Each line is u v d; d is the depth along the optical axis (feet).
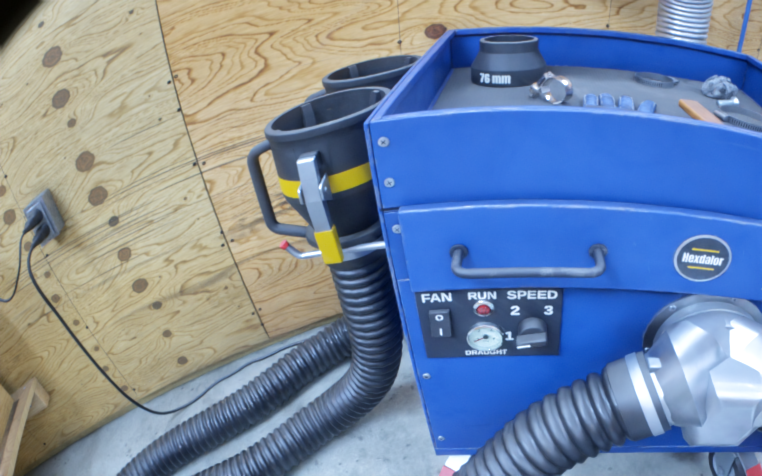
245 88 1.737
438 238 1.391
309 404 2.857
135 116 1.438
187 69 1.410
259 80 1.742
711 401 1.611
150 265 2.315
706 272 1.532
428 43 2.008
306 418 2.809
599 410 1.700
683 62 2.139
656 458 3.110
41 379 2.288
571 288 1.664
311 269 3.083
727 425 1.701
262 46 1.560
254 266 2.816
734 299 1.680
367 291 2.064
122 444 2.994
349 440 3.084
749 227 1.362
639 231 1.400
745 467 2.692
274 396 3.021
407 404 3.236
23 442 2.516
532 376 2.067
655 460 3.102
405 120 1.062
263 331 3.310
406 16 1.790
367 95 1.484
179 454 2.766
